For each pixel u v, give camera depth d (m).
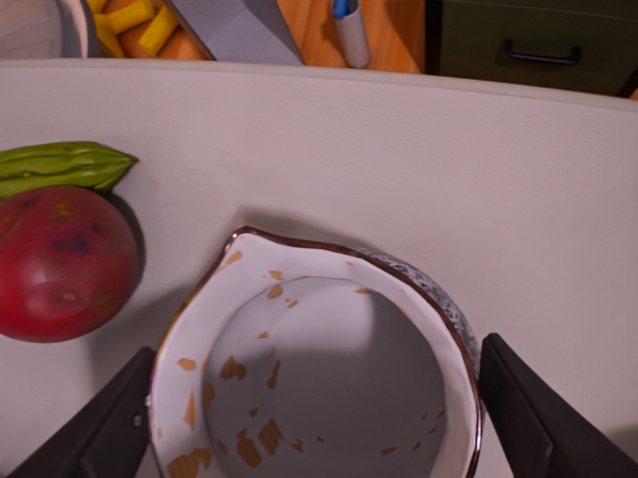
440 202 0.209
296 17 1.094
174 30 1.164
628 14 0.653
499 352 0.113
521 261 0.198
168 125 0.246
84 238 0.188
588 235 0.193
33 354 0.240
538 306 0.193
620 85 0.845
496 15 0.741
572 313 0.189
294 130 0.230
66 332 0.190
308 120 0.230
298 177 0.225
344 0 0.809
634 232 0.189
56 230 0.182
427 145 0.215
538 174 0.202
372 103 0.224
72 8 0.600
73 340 0.236
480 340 0.195
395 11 1.043
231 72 0.244
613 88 0.862
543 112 0.206
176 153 0.242
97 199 0.204
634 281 0.186
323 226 0.219
